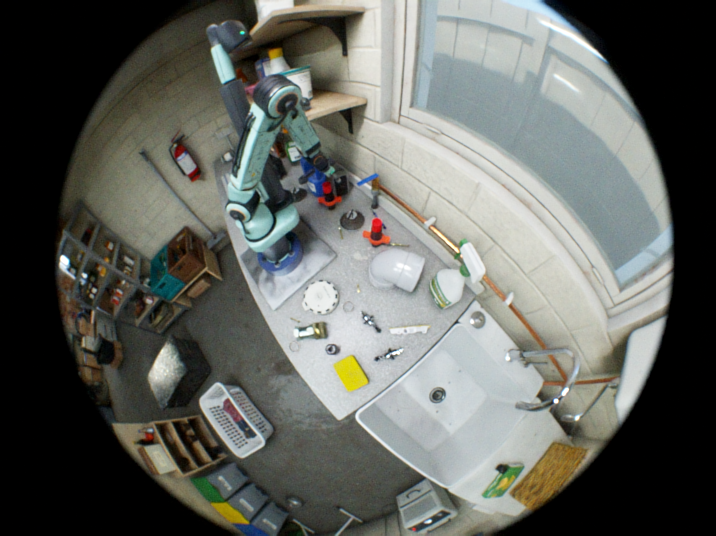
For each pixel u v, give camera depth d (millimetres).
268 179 439
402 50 274
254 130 231
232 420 914
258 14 161
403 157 517
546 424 295
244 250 699
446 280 477
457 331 624
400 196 658
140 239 870
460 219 489
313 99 469
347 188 788
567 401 288
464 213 463
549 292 321
